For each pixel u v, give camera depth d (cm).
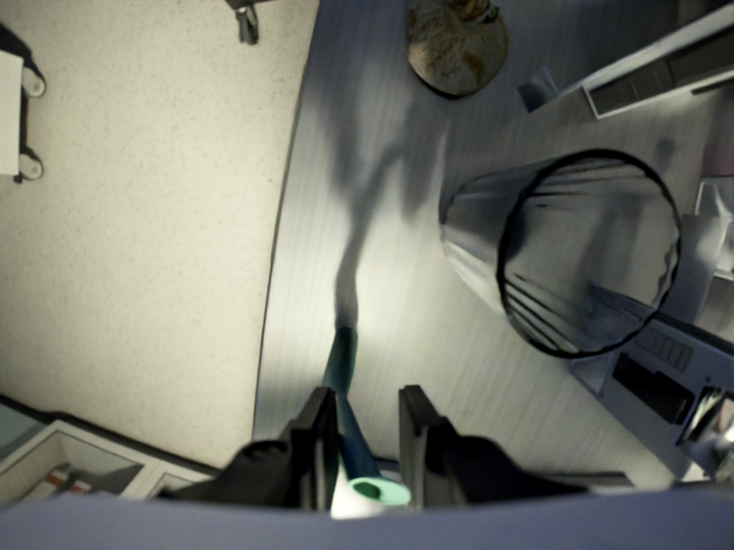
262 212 108.3
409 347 20.3
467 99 16.2
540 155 16.6
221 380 127.9
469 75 14.7
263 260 112.8
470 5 11.0
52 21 92.3
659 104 15.1
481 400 21.0
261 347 21.1
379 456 22.9
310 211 18.4
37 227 115.7
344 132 17.1
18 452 108.1
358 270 19.2
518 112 16.1
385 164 17.4
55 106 101.4
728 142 15.1
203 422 135.2
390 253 18.8
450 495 5.6
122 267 117.6
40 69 97.6
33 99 100.9
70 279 121.1
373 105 16.6
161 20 91.8
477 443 6.2
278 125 100.1
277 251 19.2
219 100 98.8
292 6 89.2
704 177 15.9
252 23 84.1
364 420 22.0
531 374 20.3
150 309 121.6
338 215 18.4
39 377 138.5
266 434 23.0
